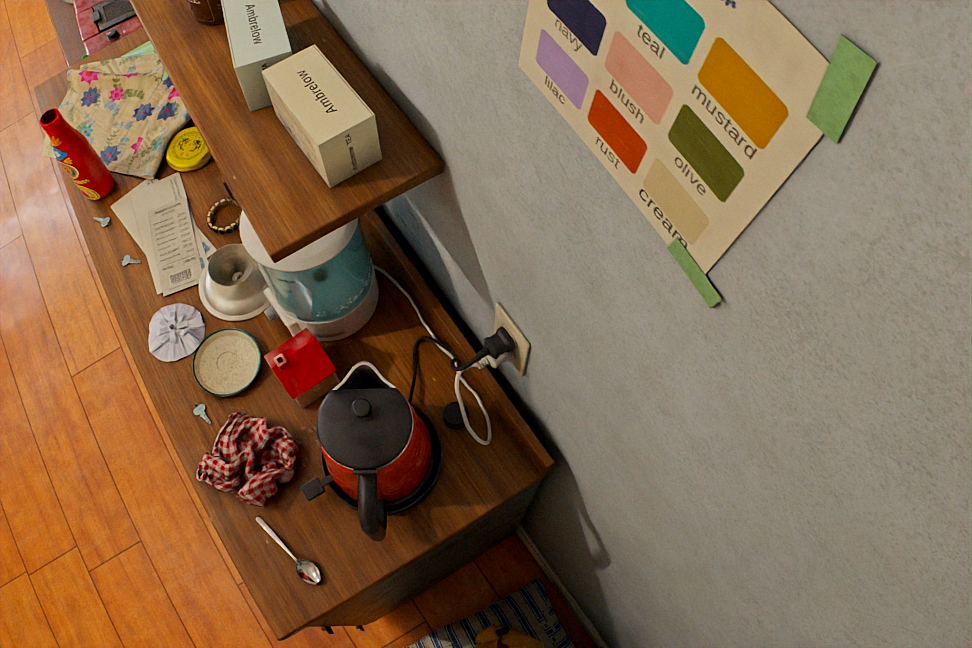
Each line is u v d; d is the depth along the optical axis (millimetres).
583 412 834
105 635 1689
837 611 511
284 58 756
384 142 793
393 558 1000
